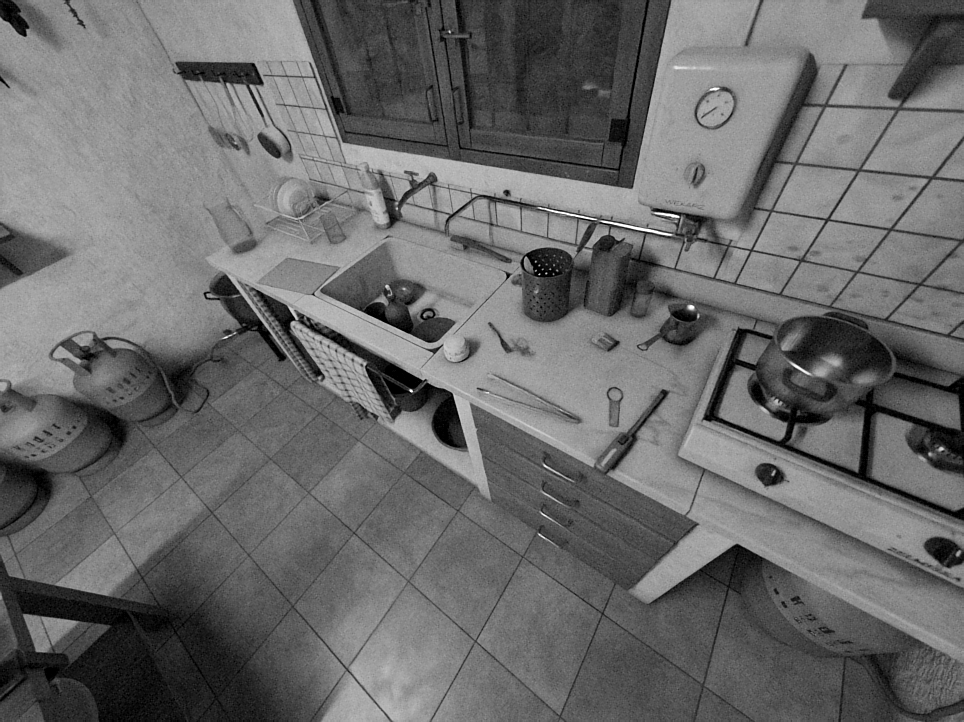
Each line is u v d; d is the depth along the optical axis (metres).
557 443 0.839
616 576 1.253
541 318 1.077
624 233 1.062
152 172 1.956
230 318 2.558
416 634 1.359
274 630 1.422
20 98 1.546
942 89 0.594
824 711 1.113
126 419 2.051
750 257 0.914
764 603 1.140
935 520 0.573
